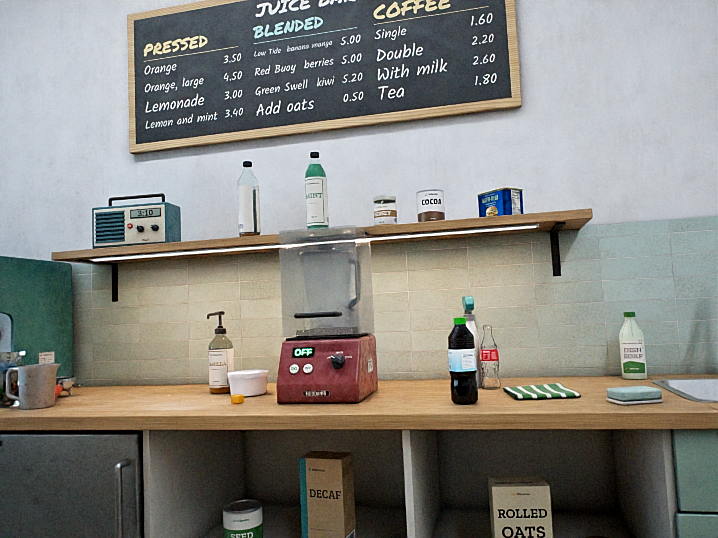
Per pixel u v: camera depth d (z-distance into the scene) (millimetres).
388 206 1753
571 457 1728
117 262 2108
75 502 1448
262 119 2024
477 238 1848
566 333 1769
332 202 1974
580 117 1809
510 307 1811
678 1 1766
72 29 2262
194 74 2097
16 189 2272
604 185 1779
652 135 1758
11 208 2272
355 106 1950
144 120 2131
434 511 1637
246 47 2057
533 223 1608
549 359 1775
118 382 2106
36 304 1963
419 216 1755
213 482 1737
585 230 1776
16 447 1498
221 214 2065
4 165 2293
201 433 1686
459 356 1333
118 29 2214
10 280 1864
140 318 2102
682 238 1713
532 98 1846
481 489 1780
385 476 1849
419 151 1917
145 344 2091
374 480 1856
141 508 1424
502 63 1848
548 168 1820
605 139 1788
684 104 1743
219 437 1792
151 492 1430
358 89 1952
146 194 2139
